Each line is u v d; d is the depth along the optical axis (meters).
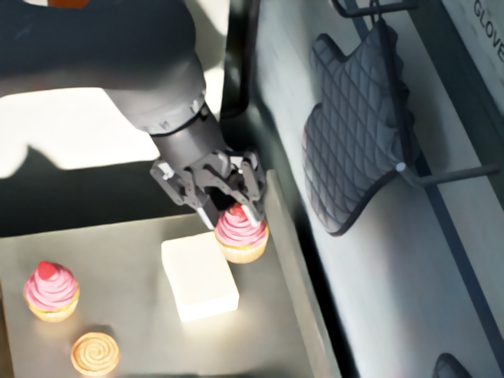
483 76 0.761
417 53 0.882
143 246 1.304
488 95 0.748
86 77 0.969
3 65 0.944
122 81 0.985
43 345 1.200
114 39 0.958
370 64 0.824
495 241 0.775
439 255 0.889
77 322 1.225
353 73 0.867
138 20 0.965
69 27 0.945
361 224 1.094
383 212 1.020
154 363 1.199
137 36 0.967
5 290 1.244
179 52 1.002
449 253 0.867
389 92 0.812
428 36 0.824
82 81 0.972
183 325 1.235
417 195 0.924
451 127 0.831
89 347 1.198
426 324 0.940
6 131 1.350
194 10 1.265
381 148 0.822
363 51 0.835
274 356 1.219
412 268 0.959
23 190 1.447
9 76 0.952
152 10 0.972
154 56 0.984
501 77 0.727
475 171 0.724
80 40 0.948
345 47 1.074
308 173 1.053
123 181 1.482
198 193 1.205
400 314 1.006
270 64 1.401
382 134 0.816
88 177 1.458
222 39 1.314
